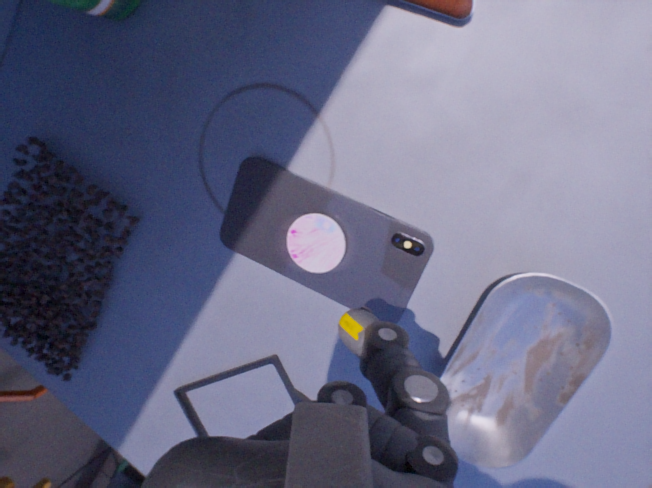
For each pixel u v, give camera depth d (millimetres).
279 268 314
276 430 135
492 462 284
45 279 382
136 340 381
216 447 99
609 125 242
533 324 274
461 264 284
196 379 371
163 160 331
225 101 306
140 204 347
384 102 275
